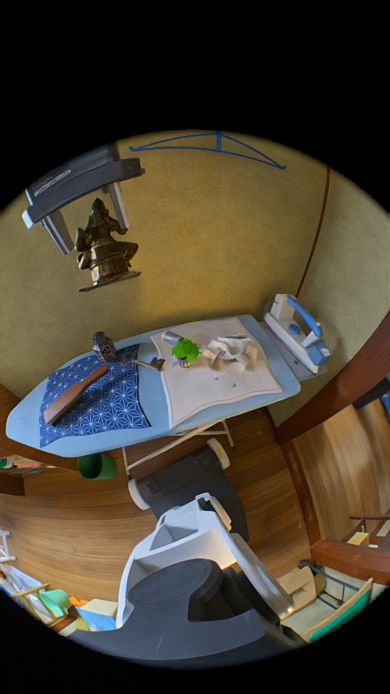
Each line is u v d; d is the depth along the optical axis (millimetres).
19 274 185
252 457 1071
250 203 220
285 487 960
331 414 573
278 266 436
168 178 136
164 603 57
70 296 347
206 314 591
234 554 120
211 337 491
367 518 547
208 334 498
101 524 849
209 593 67
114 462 1023
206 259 391
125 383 423
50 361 506
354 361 399
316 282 433
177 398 402
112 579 629
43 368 514
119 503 933
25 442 344
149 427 373
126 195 156
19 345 367
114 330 527
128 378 430
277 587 65
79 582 543
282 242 343
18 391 528
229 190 183
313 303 502
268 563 704
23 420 375
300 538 764
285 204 202
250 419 1193
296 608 302
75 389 374
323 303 452
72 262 262
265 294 553
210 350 403
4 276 149
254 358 444
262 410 1222
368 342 314
